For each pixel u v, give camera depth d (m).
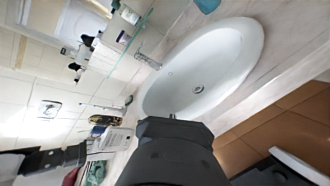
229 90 0.203
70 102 0.603
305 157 0.533
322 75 0.558
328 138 0.510
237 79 0.199
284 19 0.202
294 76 0.189
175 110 0.487
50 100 0.559
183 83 0.524
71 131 0.764
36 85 0.490
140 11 0.424
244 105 0.210
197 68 0.481
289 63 0.167
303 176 0.457
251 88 0.191
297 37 0.174
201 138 0.120
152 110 0.463
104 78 0.568
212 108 0.230
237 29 0.253
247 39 0.219
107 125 0.553
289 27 0.189
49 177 0.832
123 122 0.580
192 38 0.389
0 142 0.642
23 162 0.304
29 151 0.339
